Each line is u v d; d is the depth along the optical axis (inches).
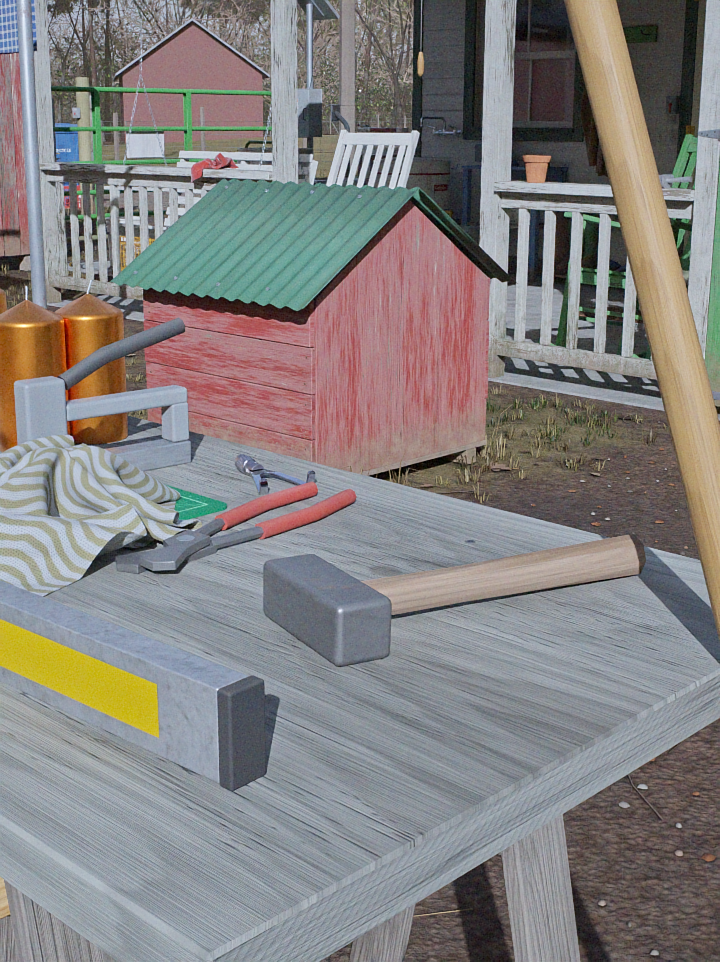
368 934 46.72
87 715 28.47
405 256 154.65
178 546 38.68
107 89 435.68
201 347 159.87
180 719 26.32
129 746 27.52
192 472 49.04
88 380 52.47
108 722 28.00
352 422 153.36
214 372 159.03
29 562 37.40
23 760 26.88
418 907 74.57
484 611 35.25
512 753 27.31
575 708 29.42
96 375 52.49
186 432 50.06
